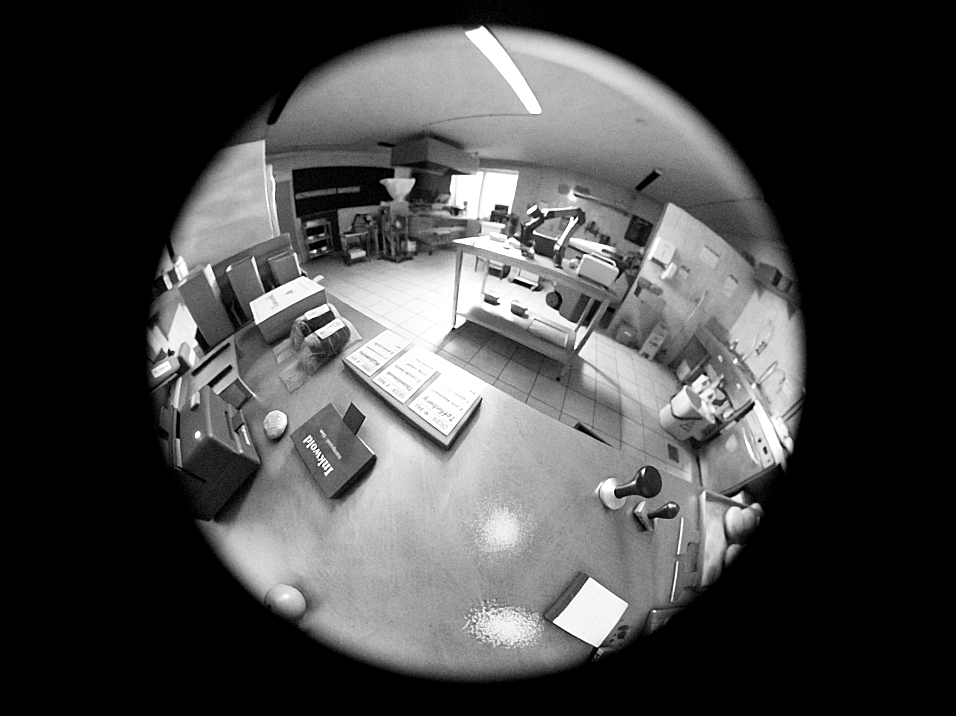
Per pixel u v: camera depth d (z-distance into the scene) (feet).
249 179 1.018
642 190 7.389
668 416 4.139
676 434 3.927
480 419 0.935
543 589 0.366
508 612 0.295
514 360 5.677
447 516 0.583
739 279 3.053
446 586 0.371
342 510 0.501
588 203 11.000
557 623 0.223
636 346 7.796
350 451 0.643
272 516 0.347
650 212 8.656
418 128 6.266
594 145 4.978
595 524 0.566
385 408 0.890
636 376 6.042
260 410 0.663
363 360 1.002
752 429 1.515
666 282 5.617
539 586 0.378
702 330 4.967
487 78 2.128
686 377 5.420
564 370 4.959
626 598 0.245
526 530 0.564
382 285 8.325
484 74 1.935
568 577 0.395
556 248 3.776
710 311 4.720
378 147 8.693
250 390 0.694
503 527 0.571
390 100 3.076
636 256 7.868
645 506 0.558
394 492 0.614
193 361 0.480
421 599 0.314
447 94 3.127
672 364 7.076
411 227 10.544
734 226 2.914
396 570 0.385
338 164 8.047
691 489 0.600
